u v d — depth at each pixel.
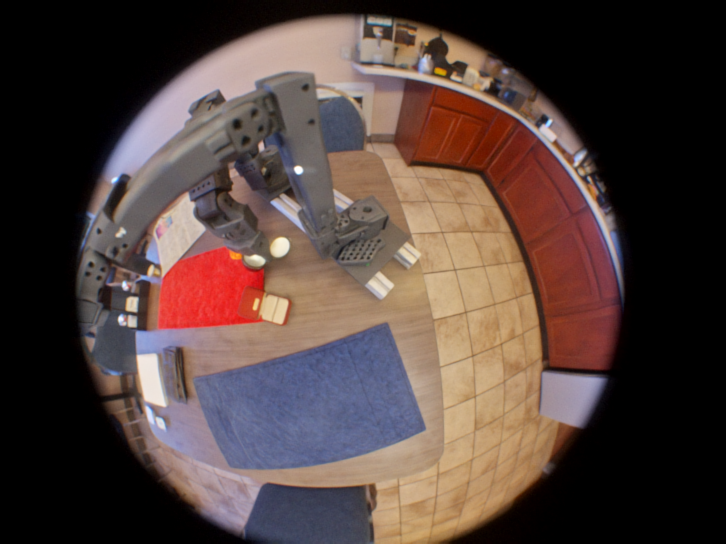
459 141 0.990
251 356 0.274
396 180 1.325
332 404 0.251
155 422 0.201
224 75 0.447
